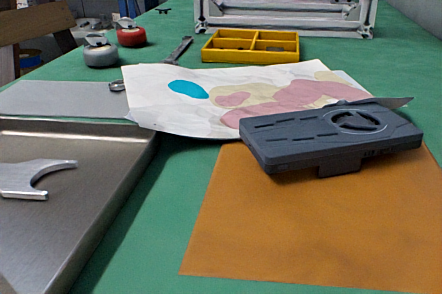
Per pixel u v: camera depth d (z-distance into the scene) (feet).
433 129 1.348
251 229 0.868
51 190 0.964
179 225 0.875
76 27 8.199
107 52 1.824
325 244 0.831
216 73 1.743
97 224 0.789
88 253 0.758
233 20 2.526
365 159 1.152
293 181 1.041
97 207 0.909
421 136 1.113
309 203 0.957
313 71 1.872
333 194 0.993
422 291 0.725
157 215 0.905
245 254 0.799
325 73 1.856
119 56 2.053
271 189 1.006
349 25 2.509
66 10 3.700
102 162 1.087
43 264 0.750
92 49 1.843
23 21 3.262
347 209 0.939
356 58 2.119
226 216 0.906
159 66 1.666
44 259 0.762
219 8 2.576
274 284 0.733
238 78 1.708
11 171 0.997
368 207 0.947
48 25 3.487
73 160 1.051
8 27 3.130
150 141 1.089
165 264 0.771
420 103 1.559
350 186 1.025
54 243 0.801
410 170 1.103
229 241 0.832
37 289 0.698
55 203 0.919
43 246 0.793
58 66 1.879
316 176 1.065
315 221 0.897
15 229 0.836
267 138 1.051
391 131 1.106
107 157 1.111
